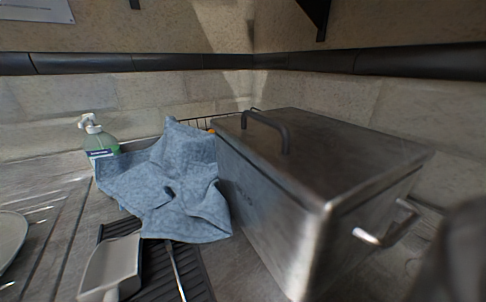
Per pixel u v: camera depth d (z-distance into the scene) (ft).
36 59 1.325
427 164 1.001
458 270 0.238
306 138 0.815
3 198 1.350
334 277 0.747
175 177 1.425
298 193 0.521
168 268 0.883
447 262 0.192
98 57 1.486
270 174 0.630
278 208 0.639
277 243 0.710
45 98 1.446
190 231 1.011
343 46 1.239
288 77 1.753
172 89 1.880
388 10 0.988
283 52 1.721
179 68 1.818
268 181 0.654
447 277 0.179
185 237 0.966
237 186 0.950
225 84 2.141
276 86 1.937
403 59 0.963
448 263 0.191
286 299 0.777
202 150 1.469
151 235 0.894
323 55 1.359
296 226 0.572
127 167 1.657
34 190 1.431
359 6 1.101
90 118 1.394
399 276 0.856
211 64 1.948
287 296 0.756
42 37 1.311
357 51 1.156
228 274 0.869
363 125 1.255
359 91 1.218
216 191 1.096
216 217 1.006
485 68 0.746
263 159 0.660
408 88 0.993
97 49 1.479
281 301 0.771
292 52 1.621
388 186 0.613
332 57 1.300
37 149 1.549
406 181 0.682
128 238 1.013
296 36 1.558
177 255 0.942
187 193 1.188
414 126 1.010
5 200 1.331
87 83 1.534
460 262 0.247
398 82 1.029
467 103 0.826
